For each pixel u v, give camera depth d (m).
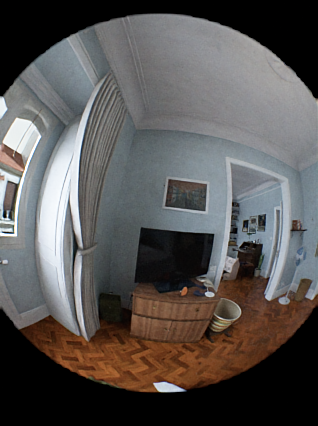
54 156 0.769
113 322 0.900
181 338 0.651
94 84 0.527
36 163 0.628
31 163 0.565
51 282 0.573
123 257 1.440
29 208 0.614
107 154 0.929
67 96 0.556
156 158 1.629
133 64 0.658
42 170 0.723
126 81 0.891
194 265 1.131
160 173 1.584
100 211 1.165
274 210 2.354
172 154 1.618
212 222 1.409
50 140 0.715
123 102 0.955
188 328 0.682
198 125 1.605
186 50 0.423
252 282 1.979
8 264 0.251
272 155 1.442
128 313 1.170
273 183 2.446
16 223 0.450
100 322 0.820
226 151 1.552
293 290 0.715
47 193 0.709
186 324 0.698
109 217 1.379
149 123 1.713
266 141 1.359
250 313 0.886
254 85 0.542
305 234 1.003
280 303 0.674
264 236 2.671
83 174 0.700
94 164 0.768
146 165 1.625
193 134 1.651
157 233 1.005
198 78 0.809
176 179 1.534
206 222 1.417
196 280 1.168
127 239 1.476
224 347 0.403
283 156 1.370
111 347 0.457
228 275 2.438
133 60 0.596
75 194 0.641
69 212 0.696
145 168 1.618
